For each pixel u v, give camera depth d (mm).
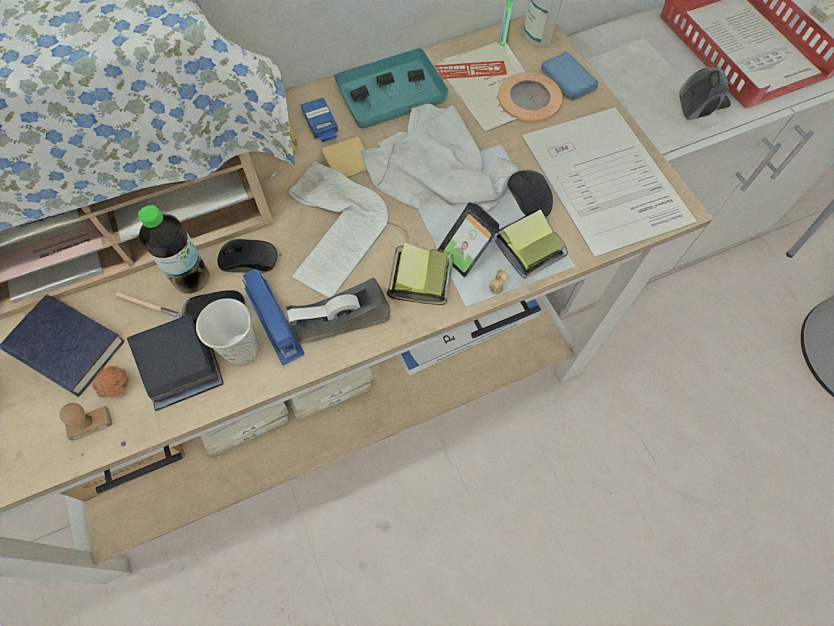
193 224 1089
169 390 922
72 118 755
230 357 935
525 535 1703
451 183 1112
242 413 962
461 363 1705
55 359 958
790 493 1756
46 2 758
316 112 1206
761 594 1636
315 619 1608
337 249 1078
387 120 1218
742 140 1375
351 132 1209
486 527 1713
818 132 1524
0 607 1621
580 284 1768
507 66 1293
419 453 1808
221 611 1616
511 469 1786
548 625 1602
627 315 2017
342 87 1261
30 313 995
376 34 1254
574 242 1091
